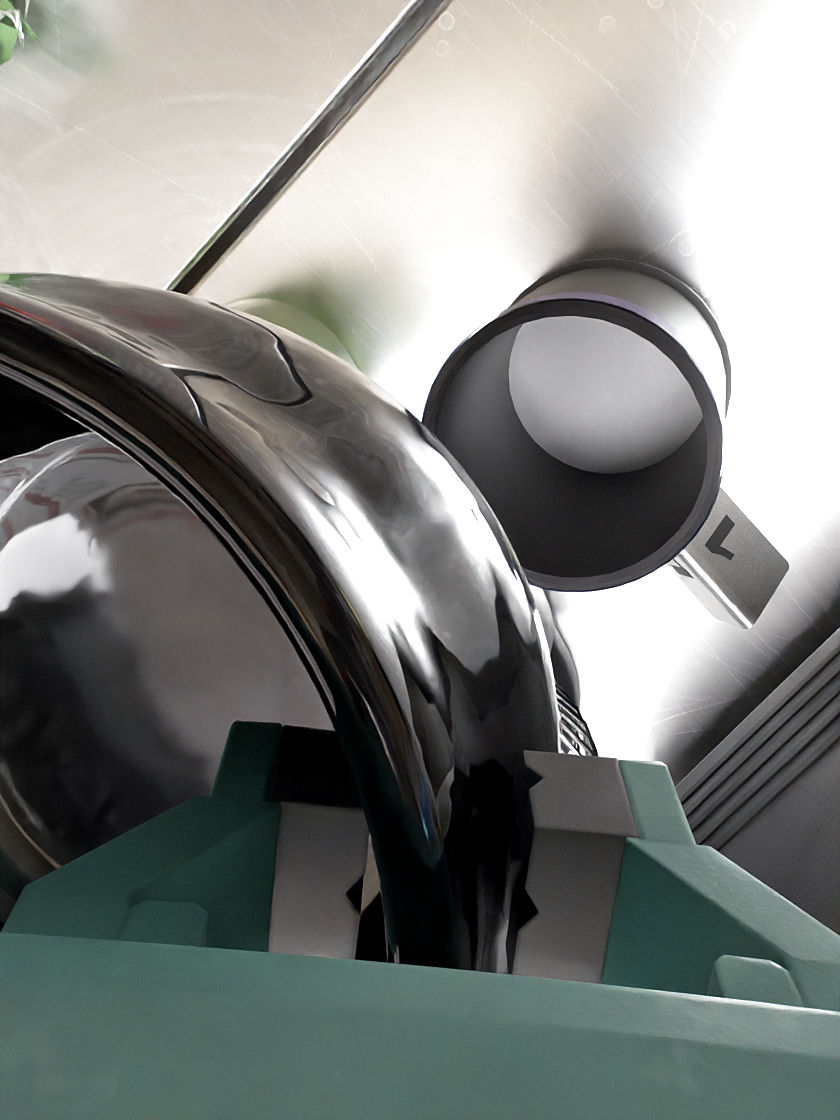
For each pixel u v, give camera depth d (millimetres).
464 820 114
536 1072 74
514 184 426
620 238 424
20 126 462
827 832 329
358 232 445
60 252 475
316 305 458
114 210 464
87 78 450
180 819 109
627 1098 73
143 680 197
